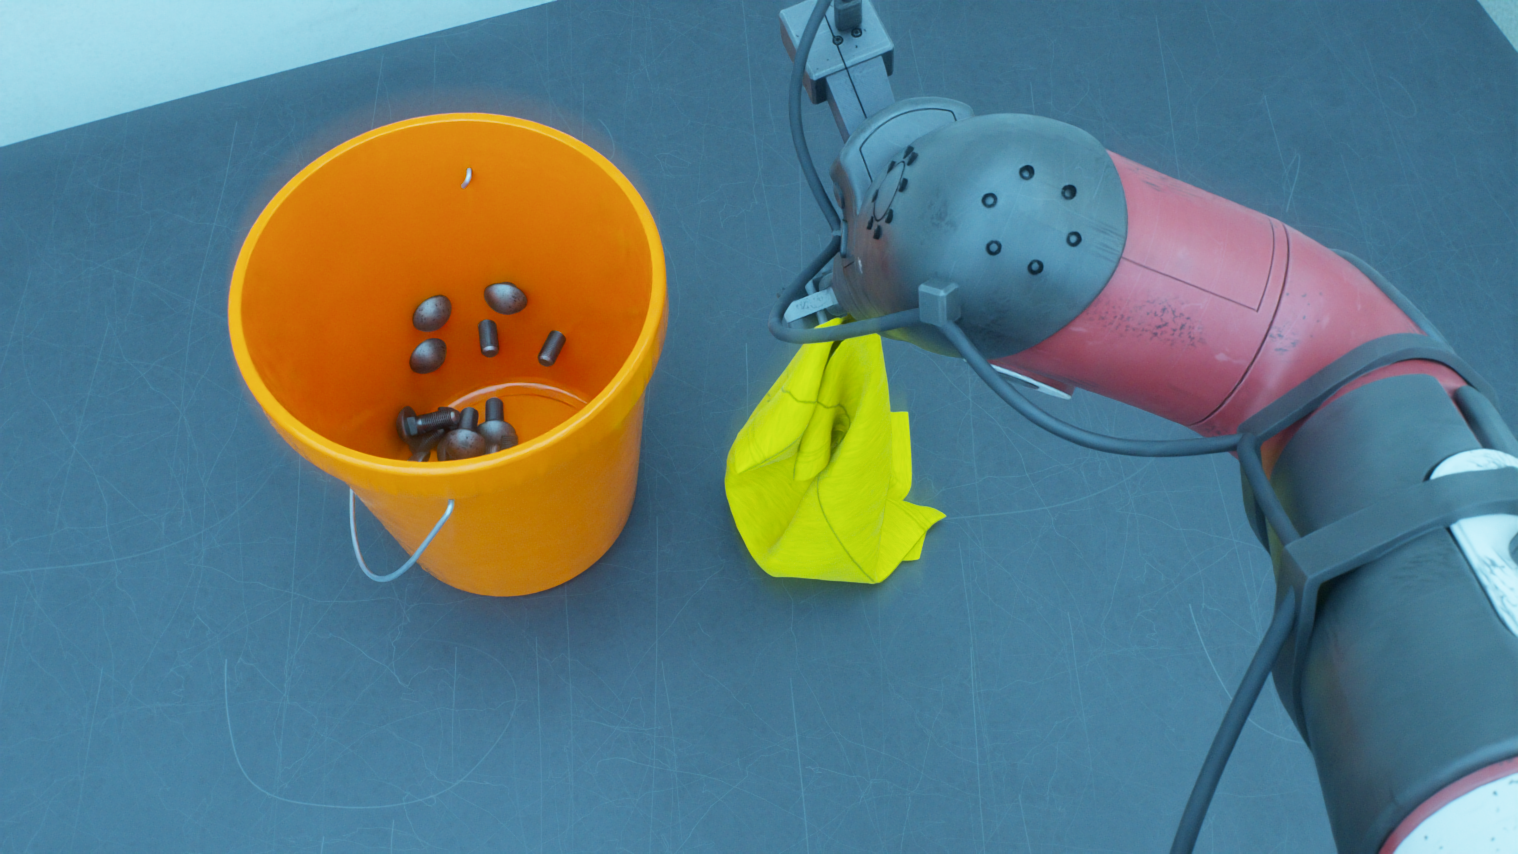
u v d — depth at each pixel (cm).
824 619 110.5
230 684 108.7
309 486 116.2
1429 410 47.3
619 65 136.1
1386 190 128.5
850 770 105.2
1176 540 113.3
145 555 113.6
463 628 110.5
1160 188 55.6
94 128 133.2
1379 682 38.8
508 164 100.6
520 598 111.6
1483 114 132.3
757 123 132.8
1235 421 56.6
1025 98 133.7
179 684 108.7
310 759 106.0
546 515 97.7
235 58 152.4
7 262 126.4
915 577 112.0
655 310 90.6
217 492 116.0
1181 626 110.0
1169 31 137.2
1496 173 129.2
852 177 65.4
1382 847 36.2
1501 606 38.5
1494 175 129.1
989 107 133.3
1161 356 55.3
